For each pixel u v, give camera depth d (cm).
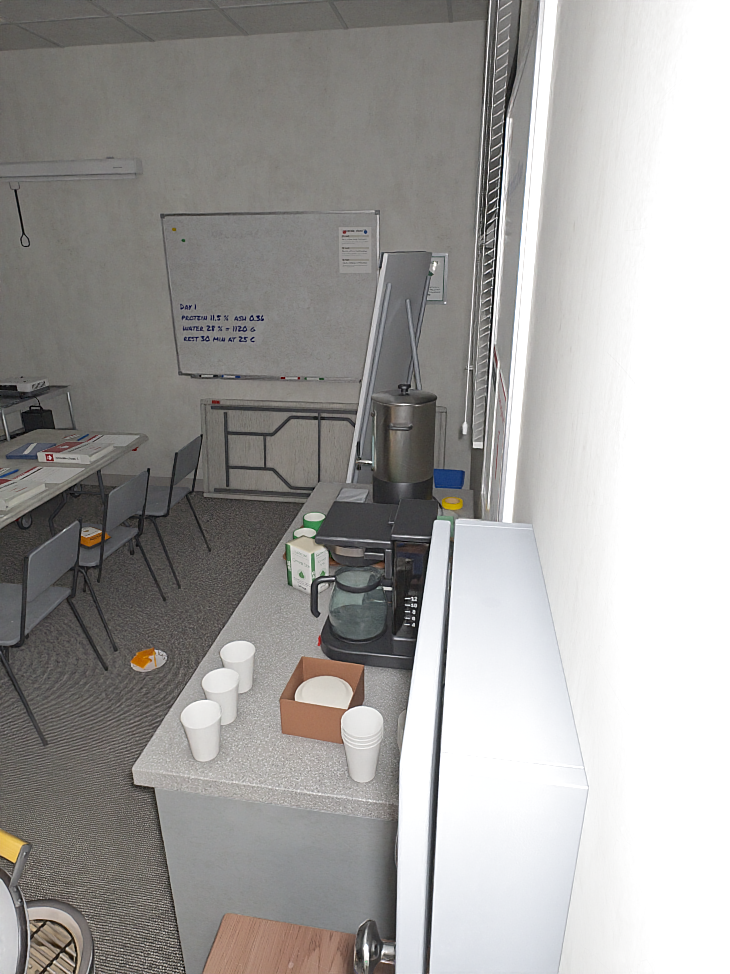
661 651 20.0
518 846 30.9
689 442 18.6
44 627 314.2
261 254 416.3
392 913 115.0
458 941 34.1
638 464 23.8
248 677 130.9
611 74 32.6
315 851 112.5
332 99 377.6
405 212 393.4
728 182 16.7
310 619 157.6
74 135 410.2
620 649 24.9
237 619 157.8
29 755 234.7
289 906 119.2
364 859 111.2
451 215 389.6
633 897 21.6
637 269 25.4
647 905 20.1
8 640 227.9
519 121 87.1
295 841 112.5
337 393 443.4
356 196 394.8
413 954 35.3
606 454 29.1
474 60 358.4
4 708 258.9
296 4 326.4
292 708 117.6
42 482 290.2
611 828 24.8
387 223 397.5
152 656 290.0
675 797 18.2
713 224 17.6
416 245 399.3
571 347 40.6
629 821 22.5
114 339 457.1
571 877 31.1
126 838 201.4
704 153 18.6
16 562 379.7
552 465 46.2
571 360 40.3
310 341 431.9
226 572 366.1
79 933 140.9
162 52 383.9
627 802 22.9
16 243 443.4
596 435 31.5
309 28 362.2
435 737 37.1
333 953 93.3
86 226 430.6
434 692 35.4
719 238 17.1
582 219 39.0
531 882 31.7
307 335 430.7
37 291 453.7
